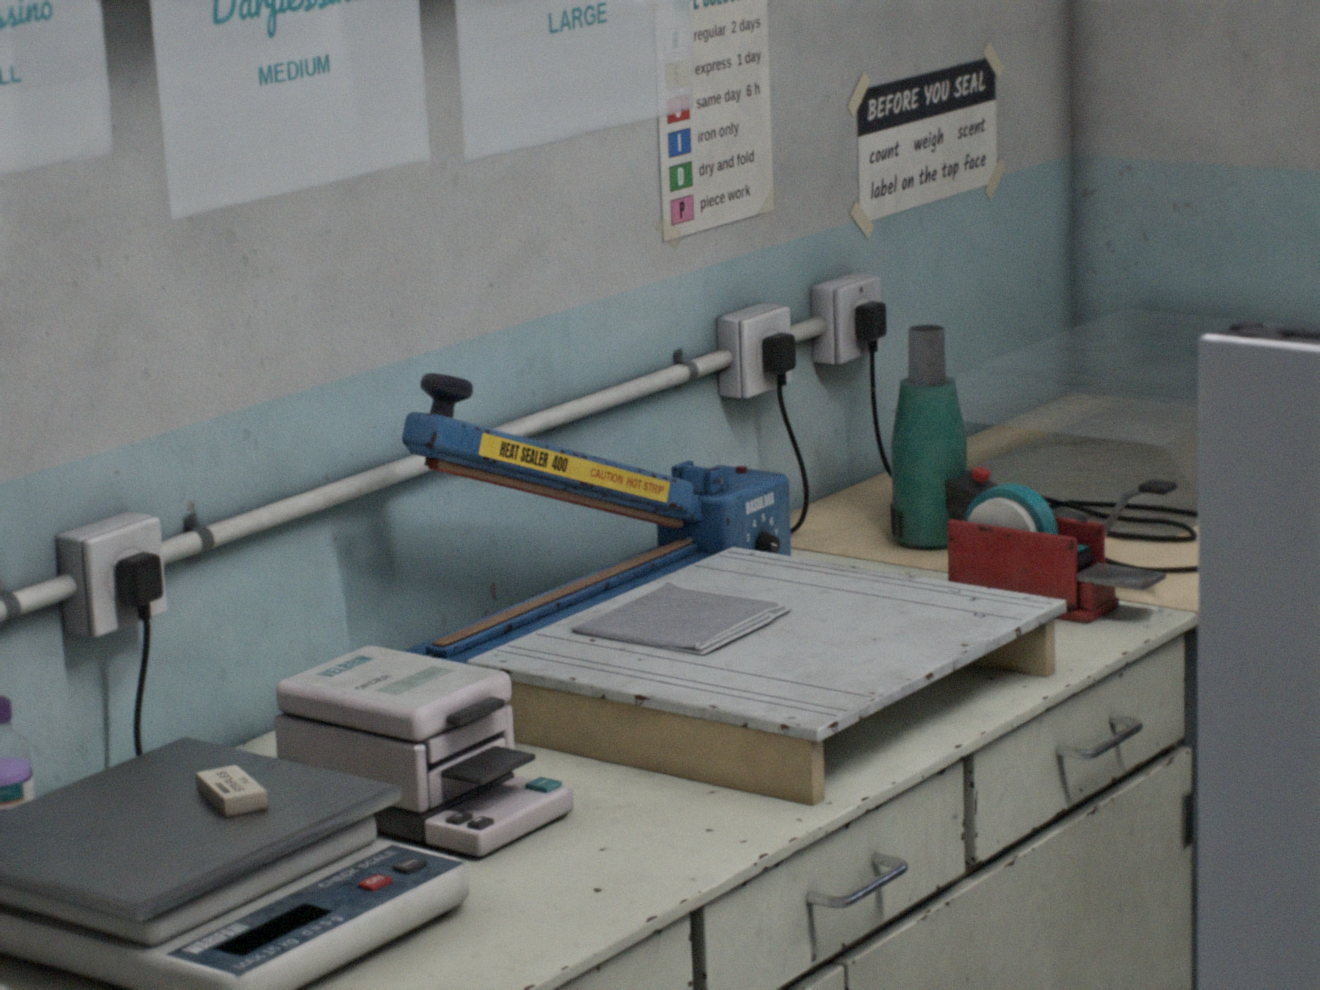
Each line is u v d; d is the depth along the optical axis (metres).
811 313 3.574
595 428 3.282
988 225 3.860
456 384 2.874
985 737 2.849
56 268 2.661
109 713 2.774
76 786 2.566
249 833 2.448
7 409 2.637
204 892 2.388
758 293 3.487
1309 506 1.234
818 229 3.566
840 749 2.821
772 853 2.594
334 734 2.662
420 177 3.015
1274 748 1.268
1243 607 1.261
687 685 2.785
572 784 2.765
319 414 2.943
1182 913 3.222
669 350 3.368
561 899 2.515
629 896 2.515
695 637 2.900
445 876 2.471
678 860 2.584
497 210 3.113
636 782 2.763
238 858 2.399
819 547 3.438
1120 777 3.116
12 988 2.395
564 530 3.261
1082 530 3.181
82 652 2.739
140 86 2.713
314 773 2.571
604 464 3.064
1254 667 1.264
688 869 2.565
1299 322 3.867
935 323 3.790
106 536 2.692
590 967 2.410
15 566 2.665
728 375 3.435
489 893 2.534
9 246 2.617
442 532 3.105
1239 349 1.236
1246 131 3.850
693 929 2.546
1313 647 1.247
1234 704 1.274
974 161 3.814
